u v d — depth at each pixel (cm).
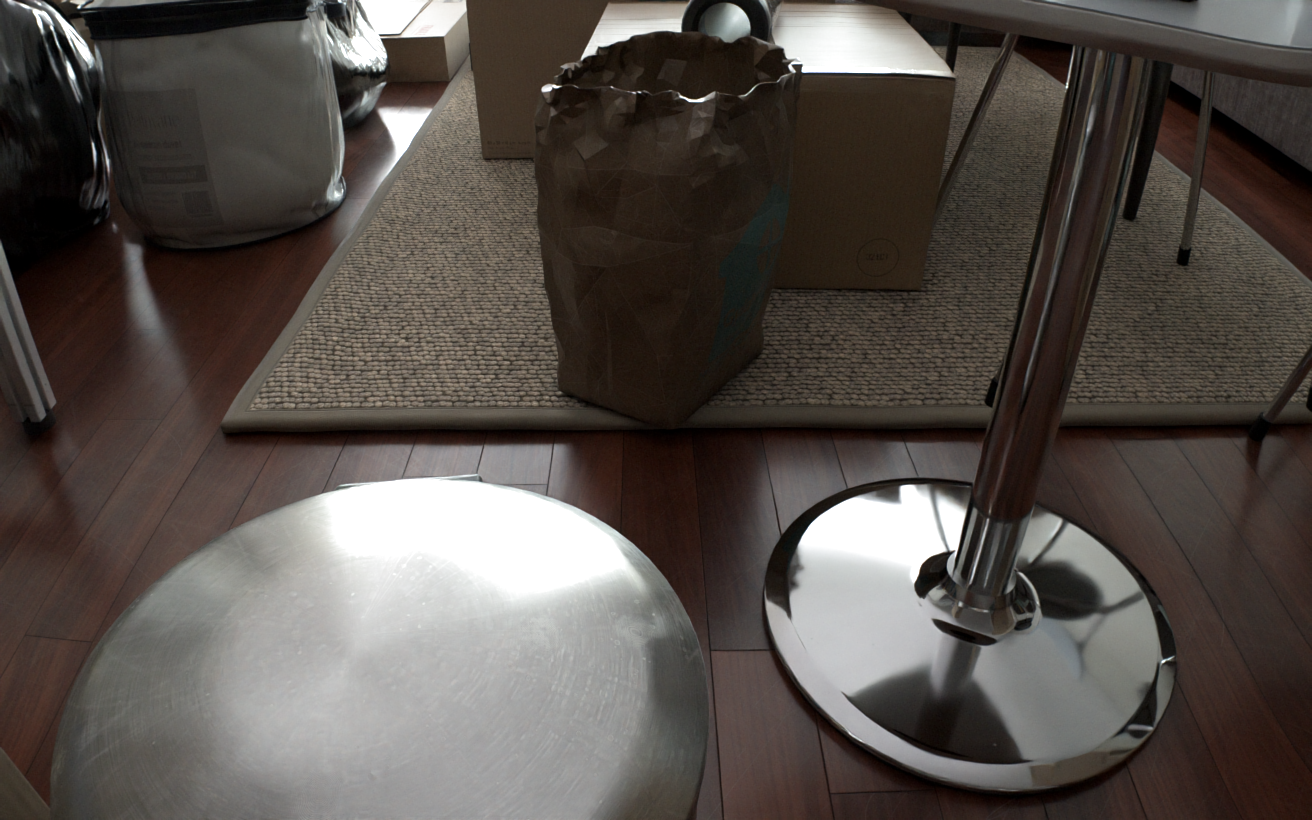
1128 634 76.3
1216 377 112.3
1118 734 68.0
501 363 117.5
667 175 85.6
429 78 242.7
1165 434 104.7
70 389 115.8
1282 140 178.9
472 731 28.2
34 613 81.8
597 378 104.4
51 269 148.2
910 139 120.6
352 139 201.5
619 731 29.3
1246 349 118.8
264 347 124.1
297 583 33.2
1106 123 53.6
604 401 105.3
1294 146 174.8
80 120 145.9
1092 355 117.6
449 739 27.8
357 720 28.2
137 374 118.7
